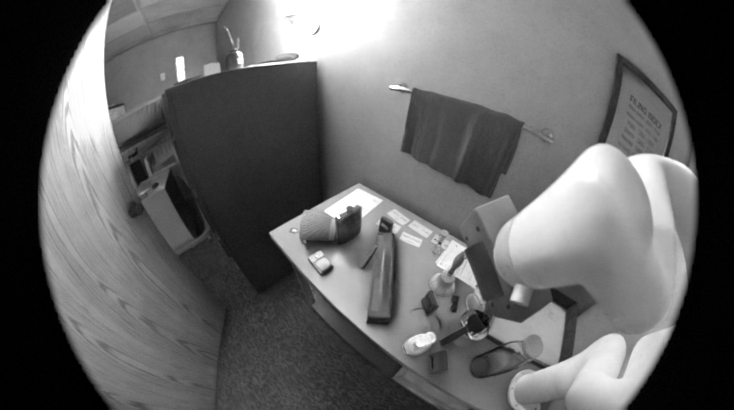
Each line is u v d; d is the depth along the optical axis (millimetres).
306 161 1019
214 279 1172
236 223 838
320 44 724
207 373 572
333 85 801
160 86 1518
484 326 374
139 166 1466
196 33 1492
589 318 324
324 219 615
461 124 469
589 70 188
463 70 441
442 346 392
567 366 155
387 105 675
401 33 491
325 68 781
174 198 1128
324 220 612
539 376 212
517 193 492
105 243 229
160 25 757
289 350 902
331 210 776
